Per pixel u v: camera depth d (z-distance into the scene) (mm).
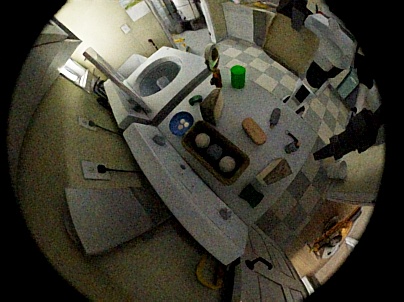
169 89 681
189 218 316
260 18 1148
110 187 338
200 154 517
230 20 1450
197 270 230
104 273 79
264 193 403
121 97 618
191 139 521
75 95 454
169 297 105
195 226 304
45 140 156
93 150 384
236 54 1739
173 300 98
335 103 951
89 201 172
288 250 761
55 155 183
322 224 667
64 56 179
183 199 340
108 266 106
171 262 246
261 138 421
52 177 138
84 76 732
